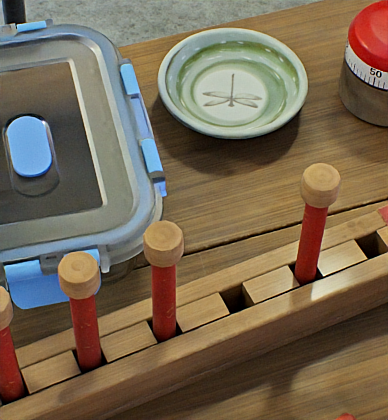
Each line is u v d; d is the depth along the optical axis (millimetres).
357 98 669
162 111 685
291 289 562
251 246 620
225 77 692
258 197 643
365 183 651
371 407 558
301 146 668
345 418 541
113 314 550
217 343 542
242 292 570
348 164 660
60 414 524
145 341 541
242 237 625
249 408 556
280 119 650
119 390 533
